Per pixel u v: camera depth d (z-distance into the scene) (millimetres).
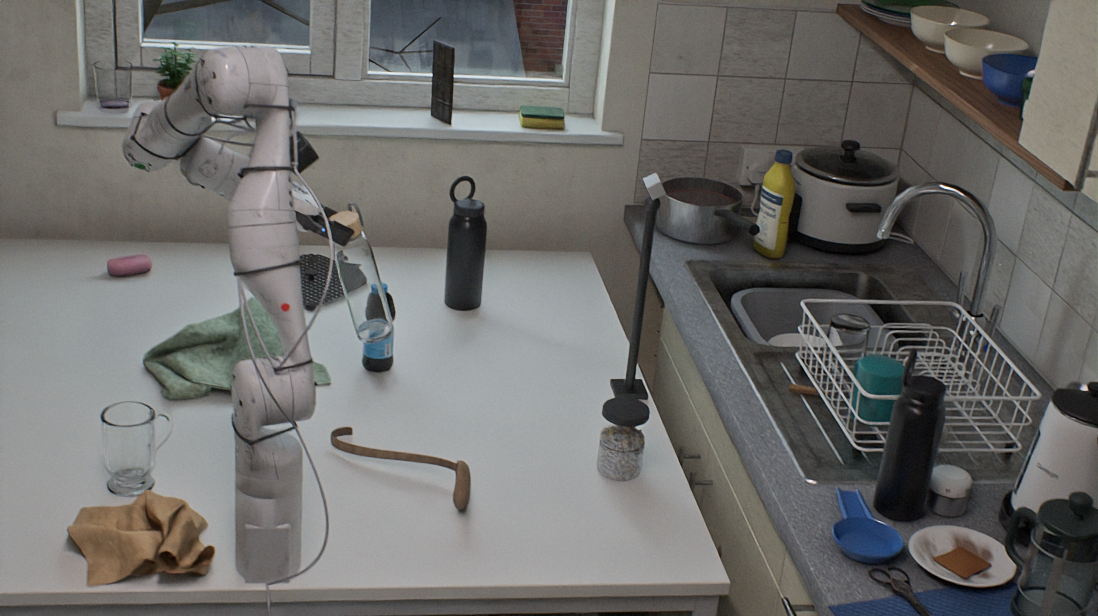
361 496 2281
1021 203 2768
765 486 2263
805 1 3153
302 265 3055
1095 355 2500
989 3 2924
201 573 2051
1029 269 2735
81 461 2304
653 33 3138
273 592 2052
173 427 2421
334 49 3245
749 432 2393
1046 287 2670
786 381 2579
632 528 2264
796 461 2314
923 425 2112
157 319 2773
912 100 3276
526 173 3239
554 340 2835
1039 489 2131
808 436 2406
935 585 2042
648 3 3108
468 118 3218
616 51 3144
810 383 2580
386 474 2345
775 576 2333
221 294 2896
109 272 2922
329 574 2091
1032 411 2540
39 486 2231
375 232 3251
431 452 2418
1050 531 1895
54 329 2701
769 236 3059
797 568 2111
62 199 3120
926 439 2123
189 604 2054
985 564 2078
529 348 2795
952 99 2556
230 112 1929
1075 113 1951
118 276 2931
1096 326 2499
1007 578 2038
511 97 3274
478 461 2405
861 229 3087
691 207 3077
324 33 3168
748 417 2439
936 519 2199
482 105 3273
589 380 2696
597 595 2133
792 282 3038
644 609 2168
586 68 3268
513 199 3261
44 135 3055
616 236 3335
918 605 1975
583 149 3232
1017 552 2136
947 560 2075
